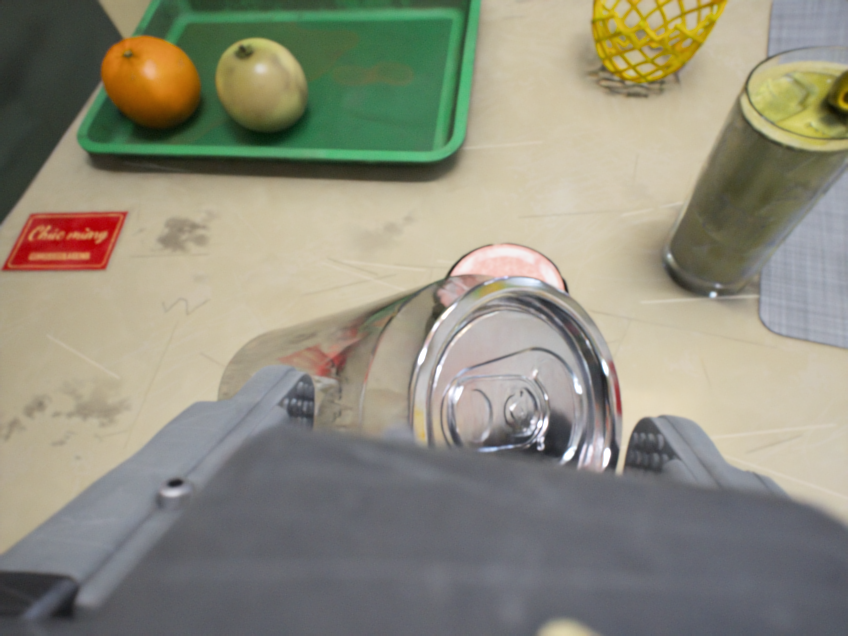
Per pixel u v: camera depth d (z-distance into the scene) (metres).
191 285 0.431
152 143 0.509
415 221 0.442
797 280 0.382
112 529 0.063
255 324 0.408
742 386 0.351
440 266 0.418
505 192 0.447
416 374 0.098
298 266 0.431
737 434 0.337
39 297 0.439
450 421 0.107
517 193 0.446
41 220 0.478
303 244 0.441
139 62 0.459
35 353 0.414
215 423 0.089
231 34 0.580
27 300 0.439
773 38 0.501
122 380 0.396
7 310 0.436
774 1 0.524
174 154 0.467
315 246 0.439
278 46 0.457
